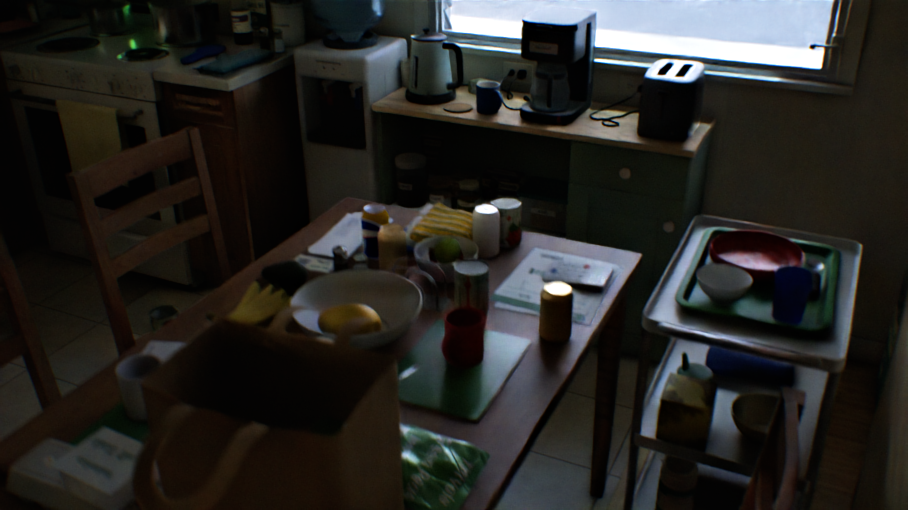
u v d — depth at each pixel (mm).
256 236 3279
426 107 3032
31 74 3310
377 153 3211
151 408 1211
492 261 2133
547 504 2450
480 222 2099
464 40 3200
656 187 2731
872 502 1702
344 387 1301
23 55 3320
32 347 1981
